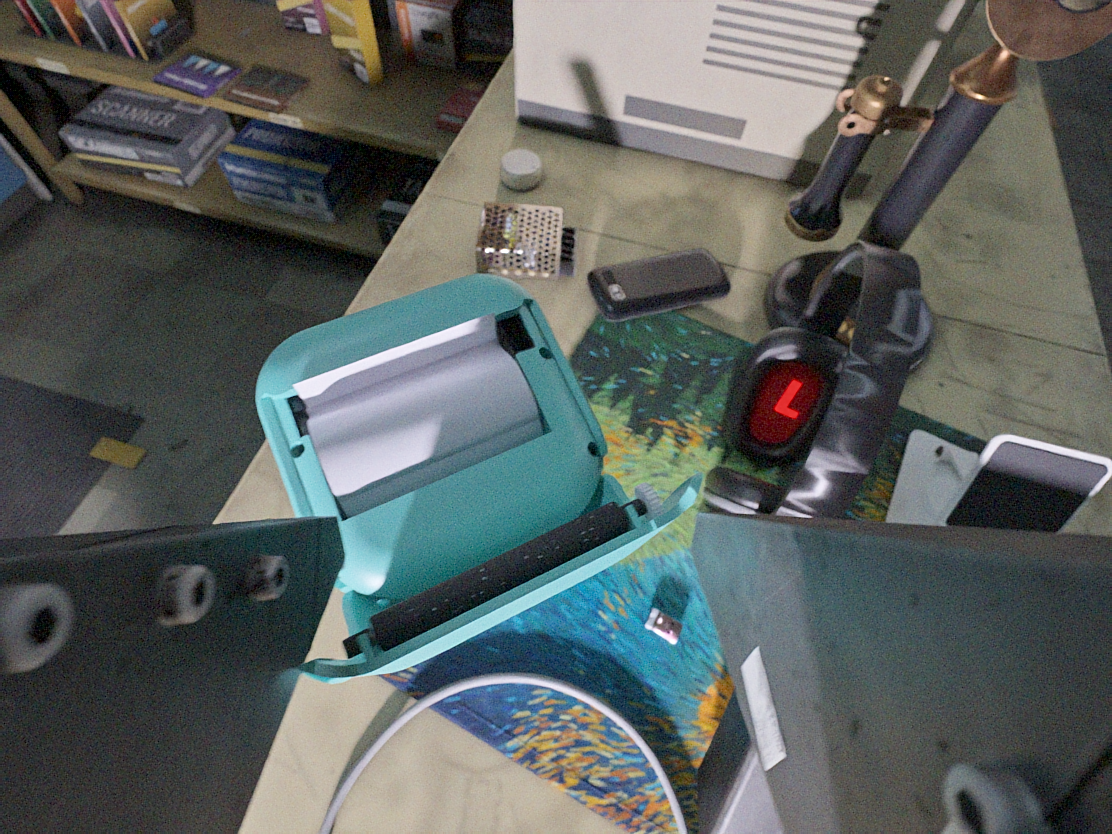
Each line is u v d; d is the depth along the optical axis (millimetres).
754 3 483
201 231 1796
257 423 1467
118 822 56
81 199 1833
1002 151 651
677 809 319
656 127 595
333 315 1652
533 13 539
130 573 58
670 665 361
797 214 481
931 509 412
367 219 1670
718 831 267
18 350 1547
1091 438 463
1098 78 2472
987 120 383
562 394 168
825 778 68
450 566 151
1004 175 629
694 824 320
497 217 516
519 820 320
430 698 341
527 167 571
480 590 109
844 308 379
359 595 154
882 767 57
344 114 1314
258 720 84
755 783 261
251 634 82
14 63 1988
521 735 338
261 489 411
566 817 322
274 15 1513
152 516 1334
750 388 399
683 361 480
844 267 346
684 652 365
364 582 147
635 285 503
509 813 322
